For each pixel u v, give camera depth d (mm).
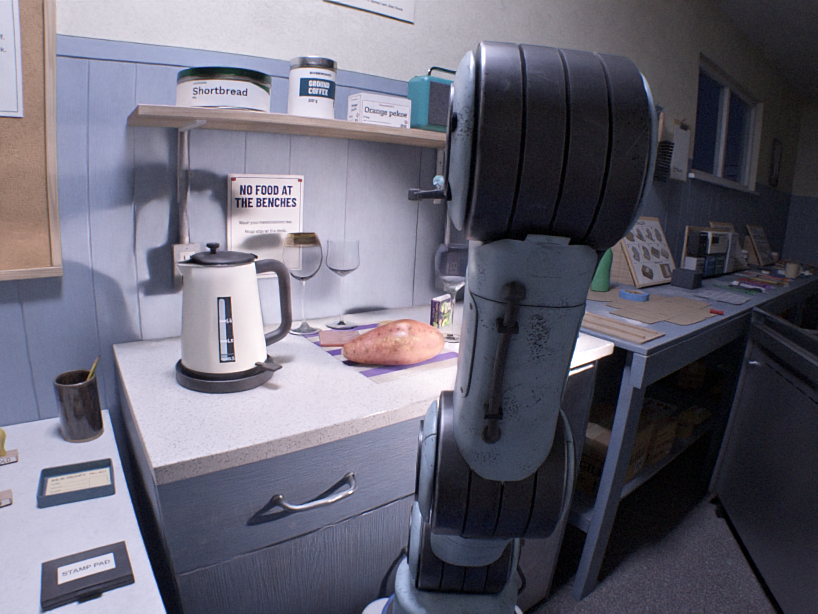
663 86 2156
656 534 1738
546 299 264
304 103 985
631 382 1202
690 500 1952
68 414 816
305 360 972
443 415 352
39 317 864
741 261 2942
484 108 215
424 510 347
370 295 1370
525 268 256
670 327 1377
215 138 1019
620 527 1793
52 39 756
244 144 1065
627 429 1280
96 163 876
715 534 1714
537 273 256
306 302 1252
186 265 771
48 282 864
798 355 1325
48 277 862
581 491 1521
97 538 602
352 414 757
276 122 899
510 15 1462
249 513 680
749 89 2960
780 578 1250
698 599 1391
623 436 1275
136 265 975
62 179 842
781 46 2860
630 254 2002
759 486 1484
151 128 929
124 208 932
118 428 1009
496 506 328
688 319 1475
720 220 2957
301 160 1158
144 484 744
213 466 613
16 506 634
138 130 913
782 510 1313
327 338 1085
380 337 938
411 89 1212
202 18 932
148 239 977
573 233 247
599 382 2301
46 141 792
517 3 1470
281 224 1159
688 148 2423
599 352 1163
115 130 884
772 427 1469
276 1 1020
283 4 1032
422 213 1420
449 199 253
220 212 1065
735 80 2775
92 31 809
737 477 1664
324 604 812
